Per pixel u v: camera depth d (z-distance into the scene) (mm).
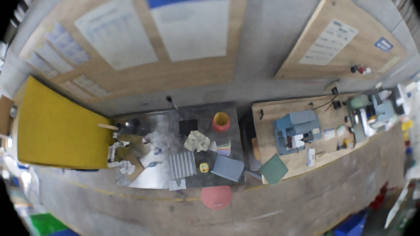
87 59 361
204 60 535
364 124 961
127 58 433
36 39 136
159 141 1004
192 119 1049
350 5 219
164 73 578
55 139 413
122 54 406
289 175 969
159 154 973
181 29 369
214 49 478
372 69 598
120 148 974
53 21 145
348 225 1059
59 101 473
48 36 170
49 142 361
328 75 707
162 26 343
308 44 447
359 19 256
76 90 514
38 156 255
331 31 358
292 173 974
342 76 723
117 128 926
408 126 1456
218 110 1084
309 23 352
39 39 148
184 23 349
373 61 497
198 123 1051
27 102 216
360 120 1089
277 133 1047
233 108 1090
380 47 352
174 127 1039
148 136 1013
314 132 928
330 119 1116
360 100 965
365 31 299
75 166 546
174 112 1046
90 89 549
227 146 992
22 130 169
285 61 578
